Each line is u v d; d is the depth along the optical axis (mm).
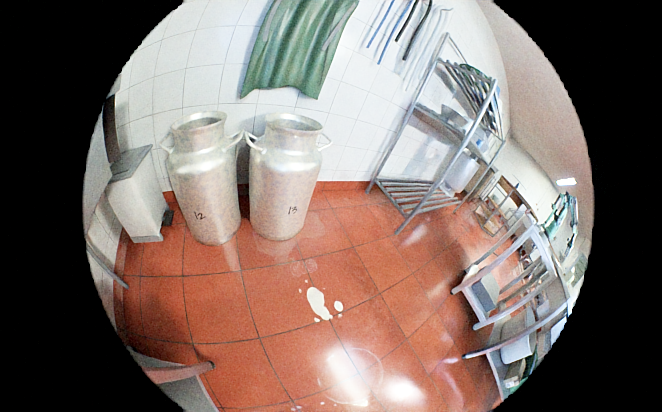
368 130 1036
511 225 3125
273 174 562
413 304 808
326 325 608
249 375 311
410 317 737
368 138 1091
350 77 700
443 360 519
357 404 310
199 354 268
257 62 437
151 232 424
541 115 722
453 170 1624
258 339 456
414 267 1032
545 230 409
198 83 376
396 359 529
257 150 553
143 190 337
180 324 312
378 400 331
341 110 847
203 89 413
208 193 477
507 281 1318
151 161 388
